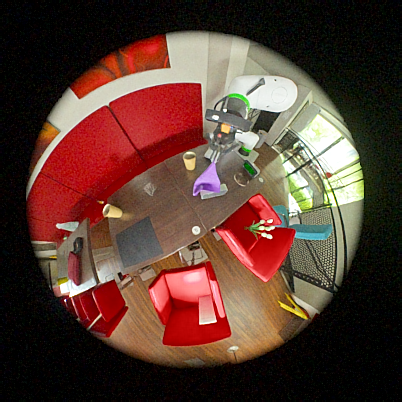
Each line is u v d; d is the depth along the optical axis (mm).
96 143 435
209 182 374
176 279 401
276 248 318
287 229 349
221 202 415
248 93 93
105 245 1123
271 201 1475
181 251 1171
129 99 342
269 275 226
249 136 514
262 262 317
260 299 679
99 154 533
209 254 1154
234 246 375
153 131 768
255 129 2683
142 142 801
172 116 723
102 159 596
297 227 585
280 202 1454
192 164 453
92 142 396
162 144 991
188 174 490
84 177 533
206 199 424
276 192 1565
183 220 384
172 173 497
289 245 266
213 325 164
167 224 377
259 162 1976
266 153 2219
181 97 557
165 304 262
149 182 477
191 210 403
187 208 407
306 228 465
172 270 458
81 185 547
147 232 359
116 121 434
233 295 807
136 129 630
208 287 375
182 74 344
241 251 344
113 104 292
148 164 1006
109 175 799
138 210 405
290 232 313
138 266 286
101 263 935
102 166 648
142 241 340
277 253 288
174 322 195
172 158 556
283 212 902
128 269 272
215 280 291
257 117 2187
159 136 867
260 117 2075
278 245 322
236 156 562
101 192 863
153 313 633
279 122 1469
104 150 549
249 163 439
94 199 823
